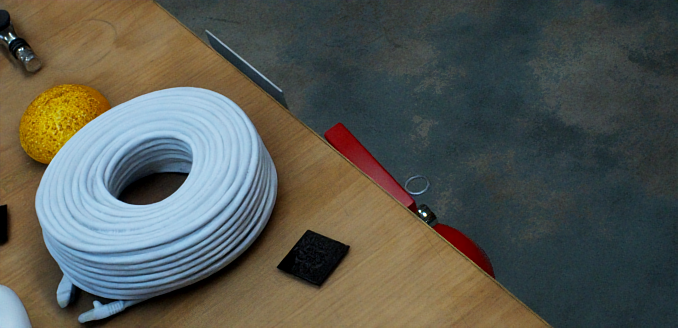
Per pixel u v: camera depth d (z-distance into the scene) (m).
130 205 1.067
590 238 2.049
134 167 1.128
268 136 1.156
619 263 2.008
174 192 1.140
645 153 2.129
